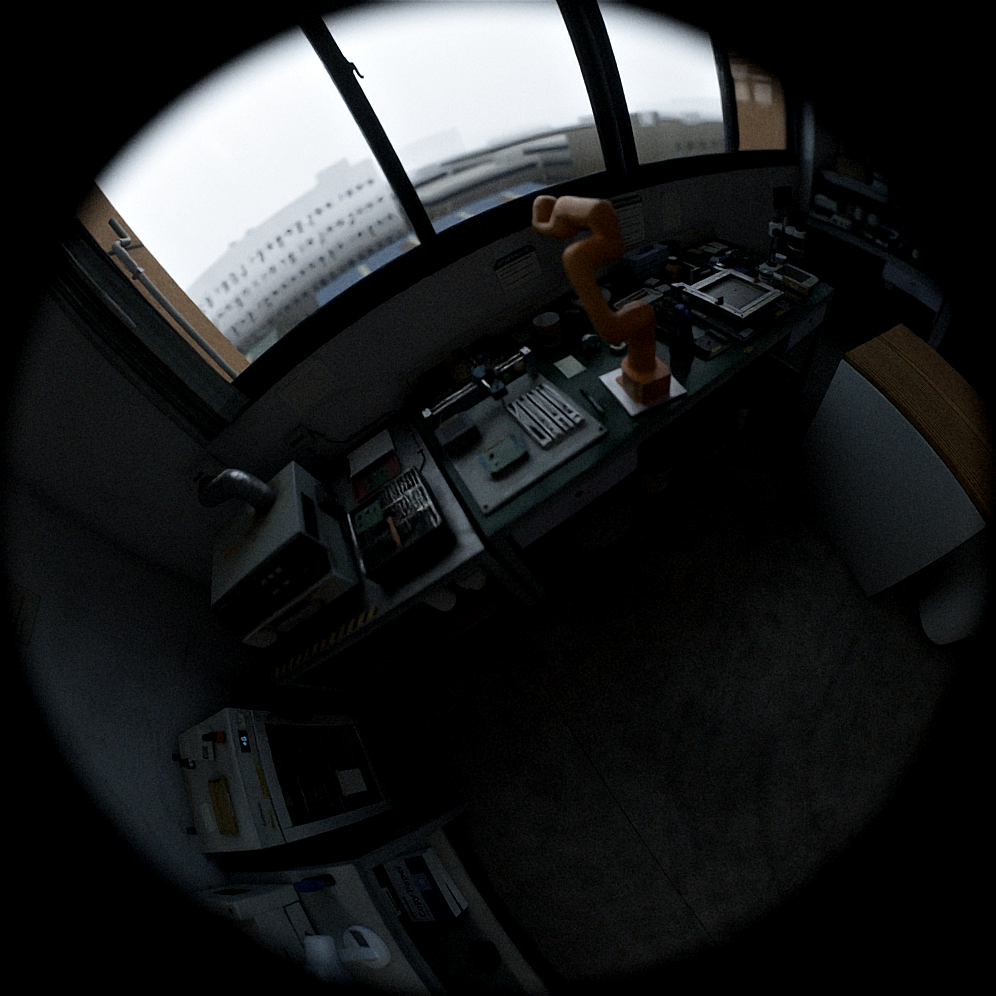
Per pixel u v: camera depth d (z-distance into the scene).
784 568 1.176
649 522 1.522
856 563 0.975
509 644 1.459
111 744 0.502
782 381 1.608
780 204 0.782
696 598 1.278
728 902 0.538
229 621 0.833
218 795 0.616
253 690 1.334
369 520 0.995
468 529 0.969
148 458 0.894
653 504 1.558
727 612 1.198
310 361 1.053
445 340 1.262
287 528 0.845
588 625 1.389
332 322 1.004
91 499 0.797
